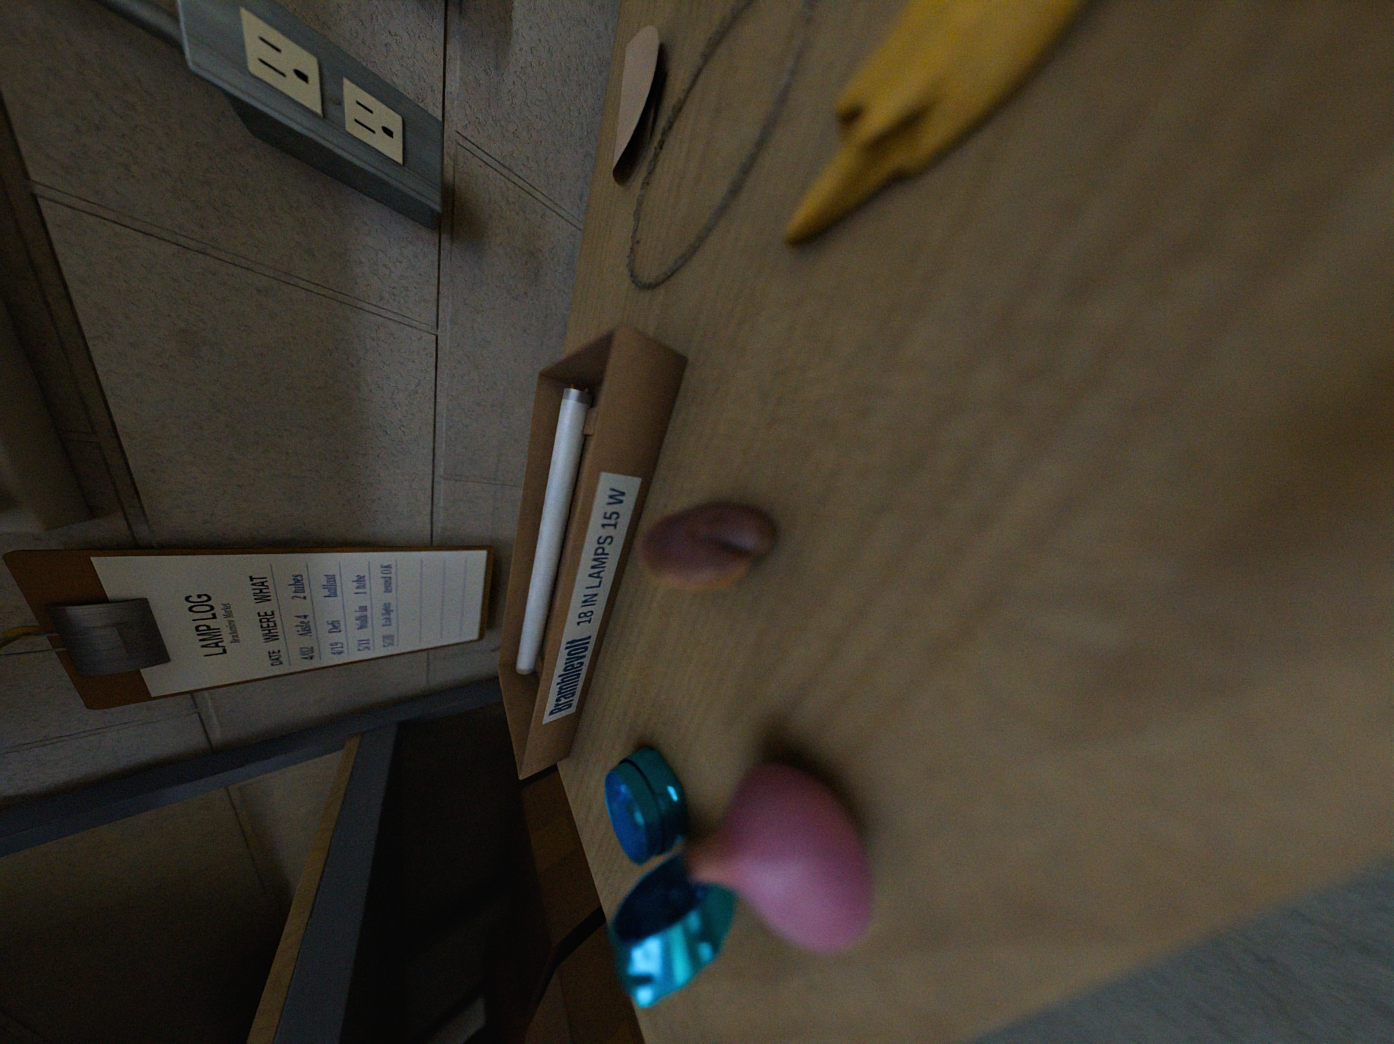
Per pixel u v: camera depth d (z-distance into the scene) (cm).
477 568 40.6
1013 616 6.7
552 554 30.1
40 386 20.3
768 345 12.2
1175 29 5.4
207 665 29.9
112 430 22.5
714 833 8.3
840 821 8.1
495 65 24.7
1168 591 5.3
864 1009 8.7
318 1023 20.3
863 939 8.8
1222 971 45.6
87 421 21.8
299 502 29.9
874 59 7.8
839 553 9.7
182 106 18.8
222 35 16.4
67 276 19.2
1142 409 5.5
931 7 7.0
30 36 16.0
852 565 9.4
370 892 27.3
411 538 36.9
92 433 22.1
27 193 17.6
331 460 29.8
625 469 17.3
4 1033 36.6
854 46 9.9
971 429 7.4
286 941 23.2
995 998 6.7
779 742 11.2
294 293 24.2
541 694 22.2
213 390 24.2
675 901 11.4
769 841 7.7
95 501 23.5
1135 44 5.7
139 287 20.7
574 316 32.2
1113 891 5.6
